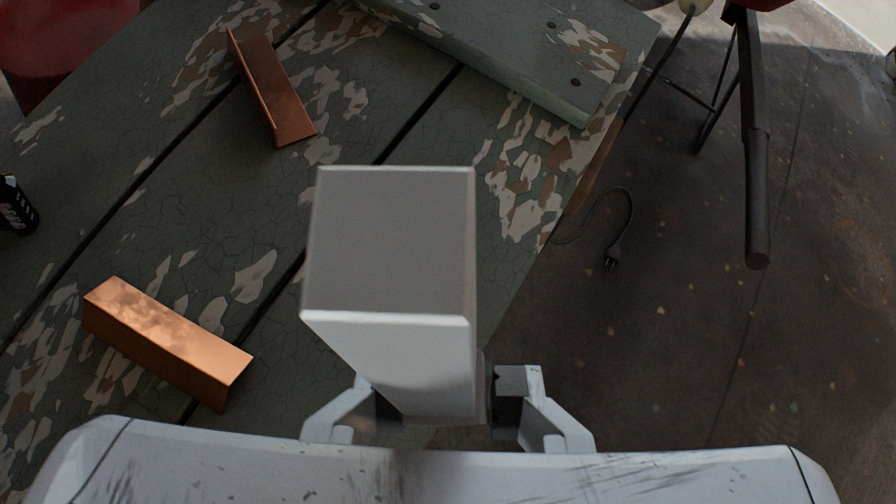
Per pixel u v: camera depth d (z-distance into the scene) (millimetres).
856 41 1867
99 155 362
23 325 311
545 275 1174
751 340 1205
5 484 263
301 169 387
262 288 347
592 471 140
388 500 130
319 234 75
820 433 1140
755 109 938
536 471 140
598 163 461
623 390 1102
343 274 74
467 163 413
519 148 427
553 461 144
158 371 309
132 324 304
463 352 87
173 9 427
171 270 340
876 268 1384
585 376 1100
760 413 1135
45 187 344
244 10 438
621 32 508
